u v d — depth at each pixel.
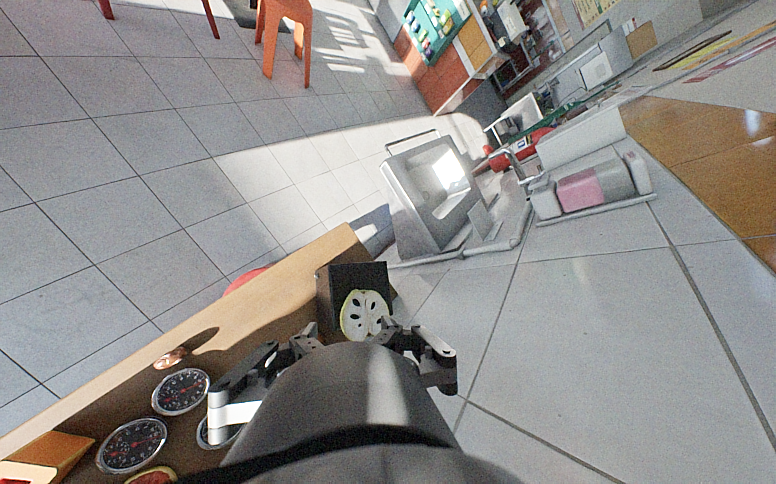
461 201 0.846
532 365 0.215
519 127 3.729
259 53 1.277
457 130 2.834
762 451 0.097
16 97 0.658
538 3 3.664
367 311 0.334
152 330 0.764
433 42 2.025
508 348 0.250
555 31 3.737
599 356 0.184
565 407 0.168
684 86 0.706
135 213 0.800
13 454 0.186
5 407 0.538
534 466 0.148
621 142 0.596
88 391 0.249
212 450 0.308
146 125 0.872
